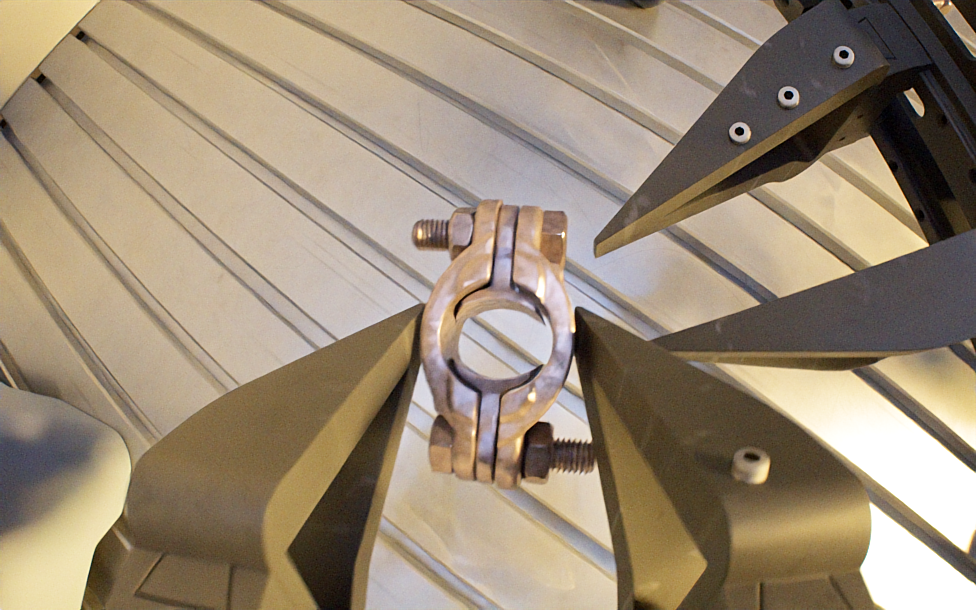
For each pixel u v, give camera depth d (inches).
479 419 4.35
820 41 3.54
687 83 10.43
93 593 8.32
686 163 4.12
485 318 9.32
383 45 11.27
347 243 10.44
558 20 11.12
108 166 11.07
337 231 10.54
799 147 5.07
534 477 4.27
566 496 8.38
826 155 9.86
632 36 11.00
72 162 11.26
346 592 3.22
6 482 5.69
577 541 8.59
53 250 10.56
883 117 4.46
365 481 3.67
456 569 8.18
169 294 9.95
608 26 11.21
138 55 12.08
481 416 4.35
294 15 12.34
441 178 10.25
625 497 3.54
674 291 9.20
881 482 7.90
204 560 2.09
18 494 5.94
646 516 3.44
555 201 9.85
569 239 9.61
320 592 3.24
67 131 11.60
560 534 8.65
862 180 9.62
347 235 10.49
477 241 4.46
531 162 10.11
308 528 3.42
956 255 2.99
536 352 9.09
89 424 8.42
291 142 10.70
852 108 4.04
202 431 2.46
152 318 9.90
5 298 10.35
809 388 8.51
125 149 11.15
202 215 10.39
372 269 9.74
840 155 9.73
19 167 11.47
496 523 8.35
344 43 11.99
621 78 10.55
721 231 9.45
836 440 8.21
